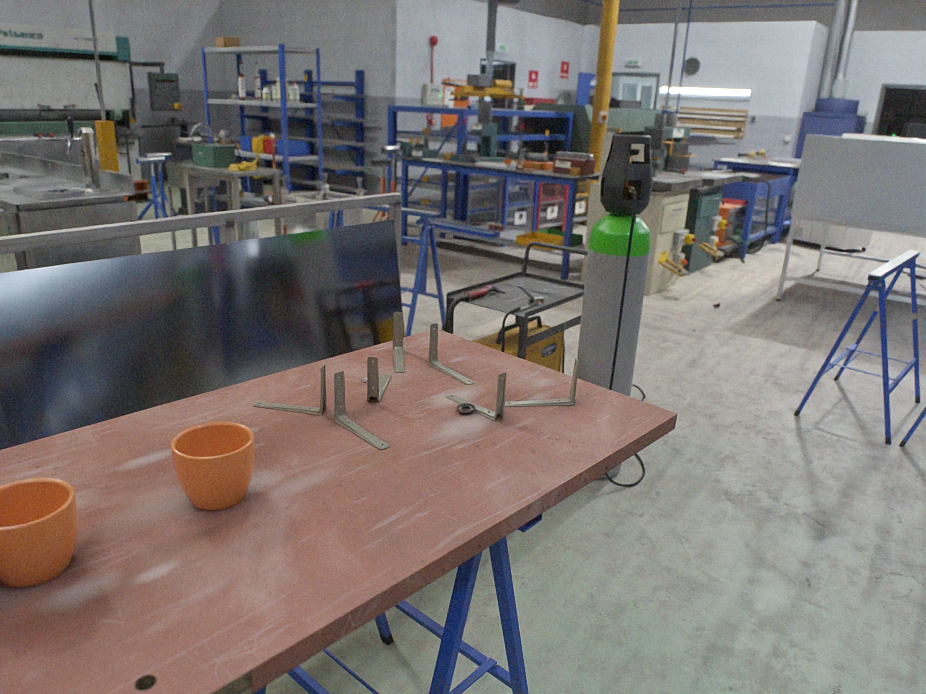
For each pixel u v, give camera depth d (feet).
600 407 4.720
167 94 30.786
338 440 4.108
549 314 16.372
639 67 40.659
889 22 43.731
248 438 3.475
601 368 8.678
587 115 28.447
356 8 31.385
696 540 8.005
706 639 6.491
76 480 3.555
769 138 37.178
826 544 8.015
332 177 35.138
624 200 8.029
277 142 18.299
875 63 37.024
